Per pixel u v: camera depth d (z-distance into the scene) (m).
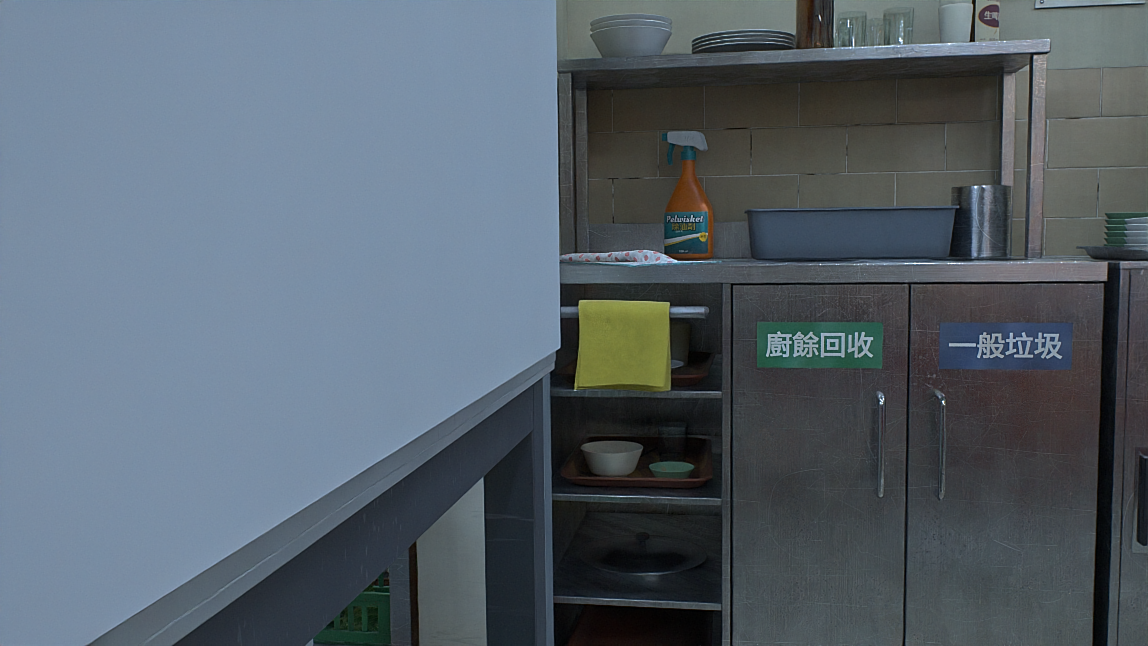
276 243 0.375
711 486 1.802
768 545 1.706
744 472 1.702
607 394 1.733
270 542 0.382
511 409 0.848
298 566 0.432
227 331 0.339
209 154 0.327
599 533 2.157
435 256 0.575
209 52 0.327
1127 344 1.580
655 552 1.956
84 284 0.264
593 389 1.744
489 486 0.955
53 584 0.252
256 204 0.359
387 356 0.496
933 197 2.167
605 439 2.156
